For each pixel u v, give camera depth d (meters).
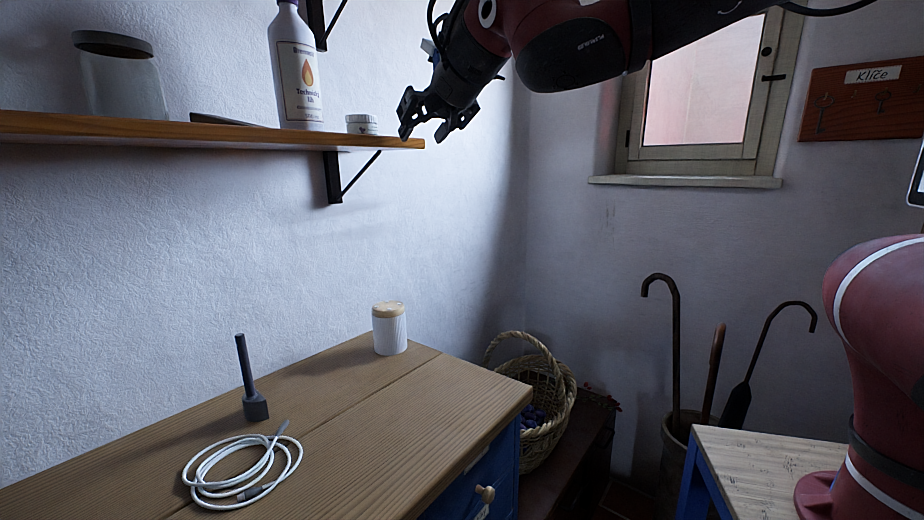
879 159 0.906
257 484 0.499
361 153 0.864
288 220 0.753
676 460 1.113
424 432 0.593
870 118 0.887
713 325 1.201
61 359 0.526
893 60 0.847
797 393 1.107
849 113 0.906
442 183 1.101
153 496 0.482
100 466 0.531
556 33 0.369
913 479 0.390
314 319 0.834
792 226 1.030
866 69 0.874
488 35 0.469
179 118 0.589
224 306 0.683
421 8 0.938
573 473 1.064
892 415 0.408
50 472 0.521
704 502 0.662
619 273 1.347
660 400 1.358
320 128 0.636
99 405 0.566
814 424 1.099
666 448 1.157
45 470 0.525
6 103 0.454
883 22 0.856
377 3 0.837
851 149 0.930
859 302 0.340
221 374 0.697
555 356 1.588
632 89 1.369
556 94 1.342
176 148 0.592
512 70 1.297
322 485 0.496
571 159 1.361
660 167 1.370
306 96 0.605
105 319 0.557
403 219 1.000
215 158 0.636
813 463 0.576
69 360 0.533
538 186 1.463
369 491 0.487
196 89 0.601
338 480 0.504
